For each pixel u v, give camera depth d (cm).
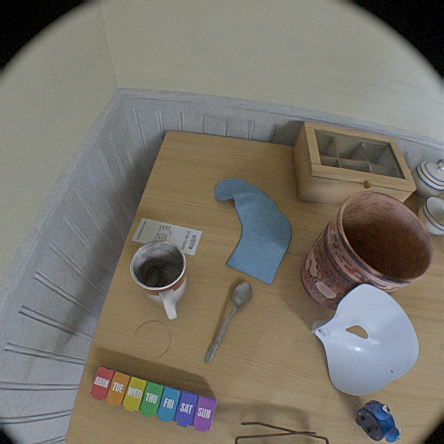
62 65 37.5
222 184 56.2
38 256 39.8
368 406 32.5
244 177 58.1
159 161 59.2
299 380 37.8
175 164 59.0
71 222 49.4
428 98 49.0
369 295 32.3
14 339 36.1
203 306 42.8
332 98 55.0
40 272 41.6
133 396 33.4
